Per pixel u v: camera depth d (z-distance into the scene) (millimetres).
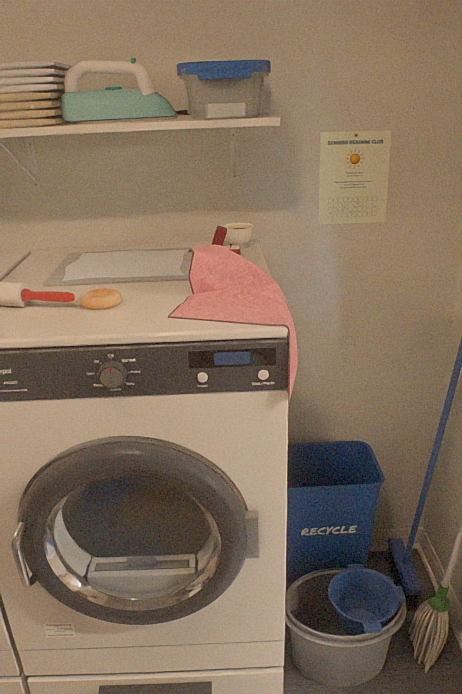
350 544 1995
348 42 1614
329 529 1959
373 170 1758
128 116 1401
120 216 1796
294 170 1755
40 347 1097
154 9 1567
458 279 1901
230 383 1133
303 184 1772
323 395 2075
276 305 1197
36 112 1354
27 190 1755
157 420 1167
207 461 1220
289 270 1883
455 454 1984
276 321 1115
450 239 1855
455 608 1989
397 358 2024
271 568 1338
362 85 1661
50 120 1364
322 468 2140
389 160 1750
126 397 1145
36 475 1221
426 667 1828
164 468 1159
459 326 1910
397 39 1613
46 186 1752
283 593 1372
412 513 2308
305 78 1650
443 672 1837
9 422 1160
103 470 1155
